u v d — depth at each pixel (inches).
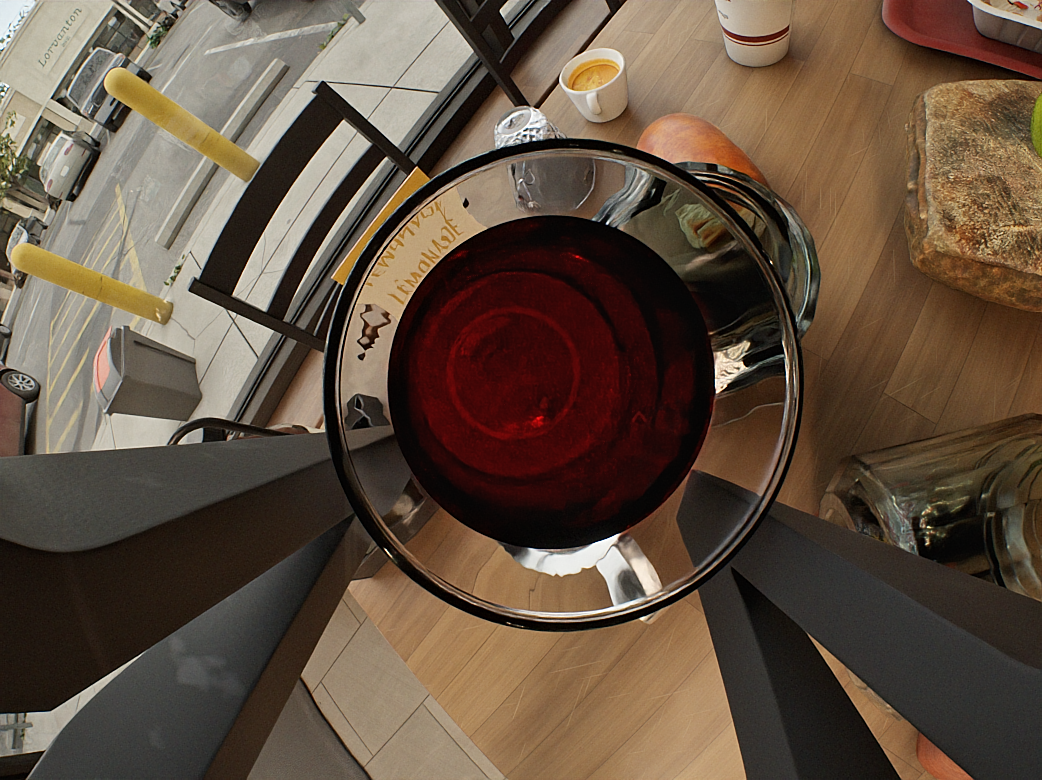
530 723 10.83
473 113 37.03
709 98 13.76
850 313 10.07
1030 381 7.28
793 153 11.85
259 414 37.07
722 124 13.27
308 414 35.53
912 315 9.23
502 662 11.77
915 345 9.04
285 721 48.94
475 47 27.34
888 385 9.19
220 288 23.77
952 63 9.64
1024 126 5.70
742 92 13.21
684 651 9.75
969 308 8.47
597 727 10.03
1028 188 5.78
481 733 11.32
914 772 6.12
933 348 8.79
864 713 7.27
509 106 35.08
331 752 44.42
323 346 29.96
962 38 9.44
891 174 10.21
